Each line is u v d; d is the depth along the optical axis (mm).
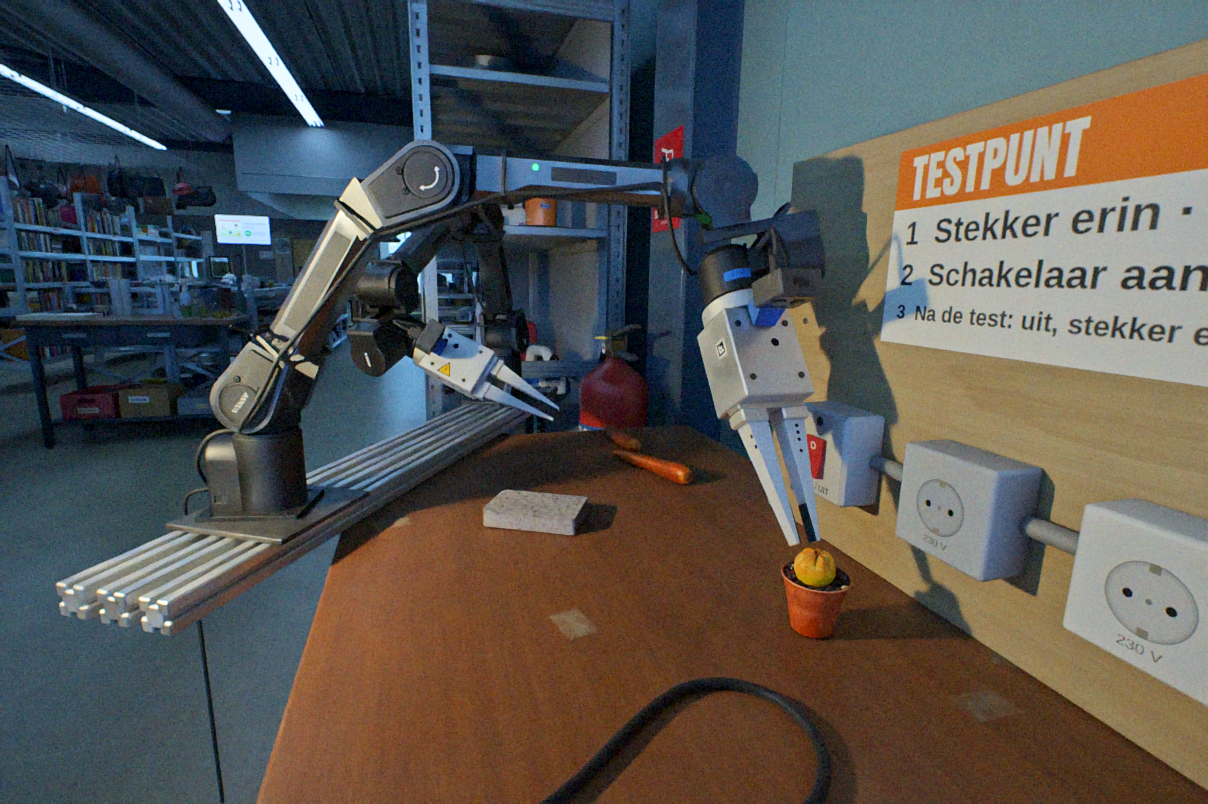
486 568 589
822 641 478
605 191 544
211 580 501
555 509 687
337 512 638
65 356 6078
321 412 5086
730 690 419
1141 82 357
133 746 1481
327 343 8820
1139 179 359
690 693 416
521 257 3002
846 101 973
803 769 352
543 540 654
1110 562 343
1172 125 343
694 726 385
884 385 567
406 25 7384
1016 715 399
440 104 1679
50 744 1484
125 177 8261
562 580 568
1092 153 384
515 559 609
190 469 3565
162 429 4458
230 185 13910
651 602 532
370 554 615
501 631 485
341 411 5135
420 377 6911
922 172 514
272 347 564
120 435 4278
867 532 597
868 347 585
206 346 4760
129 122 12295
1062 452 410
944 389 502
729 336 530
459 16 1826
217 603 508
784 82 1134
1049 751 369
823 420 586
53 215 6690
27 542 2579
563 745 368
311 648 459
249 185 9543
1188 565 307
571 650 461
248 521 602
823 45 1022
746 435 525
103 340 3880
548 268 2375
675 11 1213
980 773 352
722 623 501
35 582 2250
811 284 490
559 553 624
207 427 4536
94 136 12943
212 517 598
